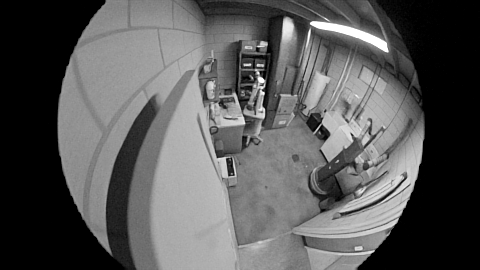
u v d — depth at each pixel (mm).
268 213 1465
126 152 165
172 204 99
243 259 838
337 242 389
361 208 433
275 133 2805
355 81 1549
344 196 1250
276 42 1540
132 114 202
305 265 535
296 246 927
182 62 607
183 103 208
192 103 281
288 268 584
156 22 214
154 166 93
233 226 1253
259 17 1481
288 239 1065
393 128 643
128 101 184
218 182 763
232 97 2281
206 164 443
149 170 89
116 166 121
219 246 219
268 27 1656
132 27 114
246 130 2388
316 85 2481
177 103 180
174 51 455
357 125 1594
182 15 432
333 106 2446
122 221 68
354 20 287
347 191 1322
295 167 2108
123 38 102
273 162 2206
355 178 1188
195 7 663
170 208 91
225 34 1678
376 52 459
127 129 179
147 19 157
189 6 499
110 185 86
